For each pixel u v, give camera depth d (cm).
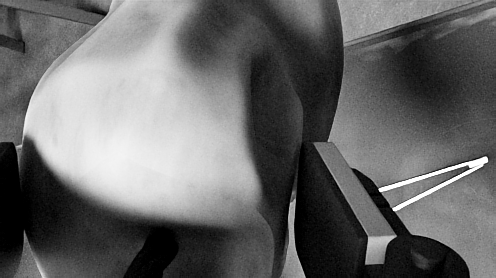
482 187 39.4
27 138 10.6
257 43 11.9
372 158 43.2
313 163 10.3
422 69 41.5
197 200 8.7
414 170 41.7
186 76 9.0
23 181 10.6
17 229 10.5
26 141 10.7
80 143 9.1
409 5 114.7
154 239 9.7
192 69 9.2
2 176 9.5
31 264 61.4
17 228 10.5
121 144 8.5
